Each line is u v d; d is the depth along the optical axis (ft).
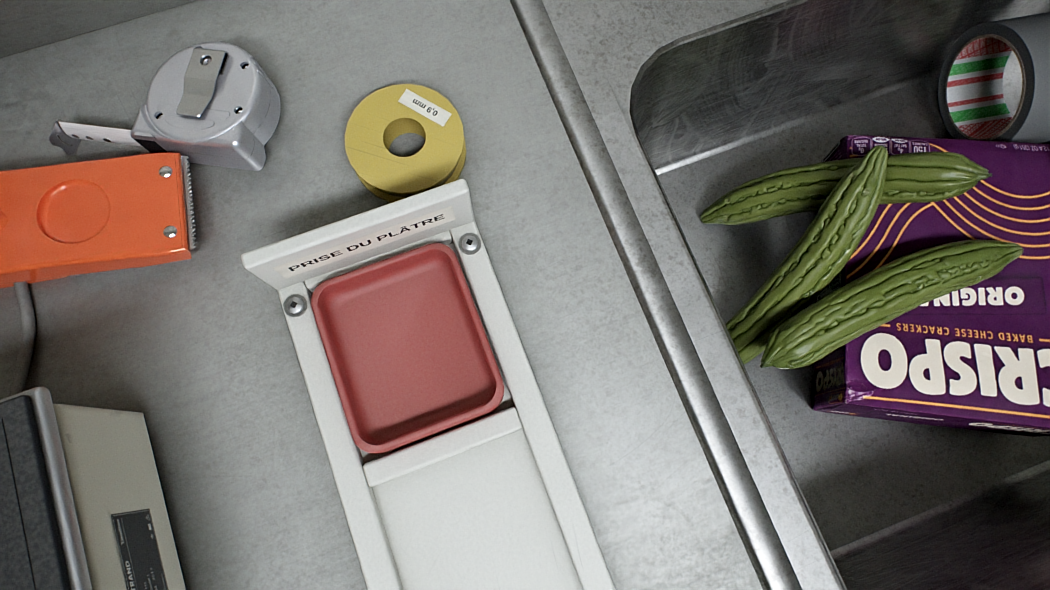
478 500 1.092
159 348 1.169
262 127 1.199
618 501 1.121
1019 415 1.482
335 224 1.014
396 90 1.227
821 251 1.511
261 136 1.208
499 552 1.074
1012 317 1.546
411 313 1.150
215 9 1.328
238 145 1.137
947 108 1.887
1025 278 1.560
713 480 1.132
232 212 1.229
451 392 1.120
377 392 1.118
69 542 0.806
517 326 1.188
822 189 1.579
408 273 1.164
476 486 1.098
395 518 1.084
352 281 1.130
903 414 1.559
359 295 1.156
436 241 1.162
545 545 1.078
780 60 1.549
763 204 1.675
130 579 0.910
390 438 1.095
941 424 1.646
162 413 1.143
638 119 1.508
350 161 1.193
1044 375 1.498
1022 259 1.566
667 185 1.856
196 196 1.235
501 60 1.313
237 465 1.125
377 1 1.339
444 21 1.331
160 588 0.969
